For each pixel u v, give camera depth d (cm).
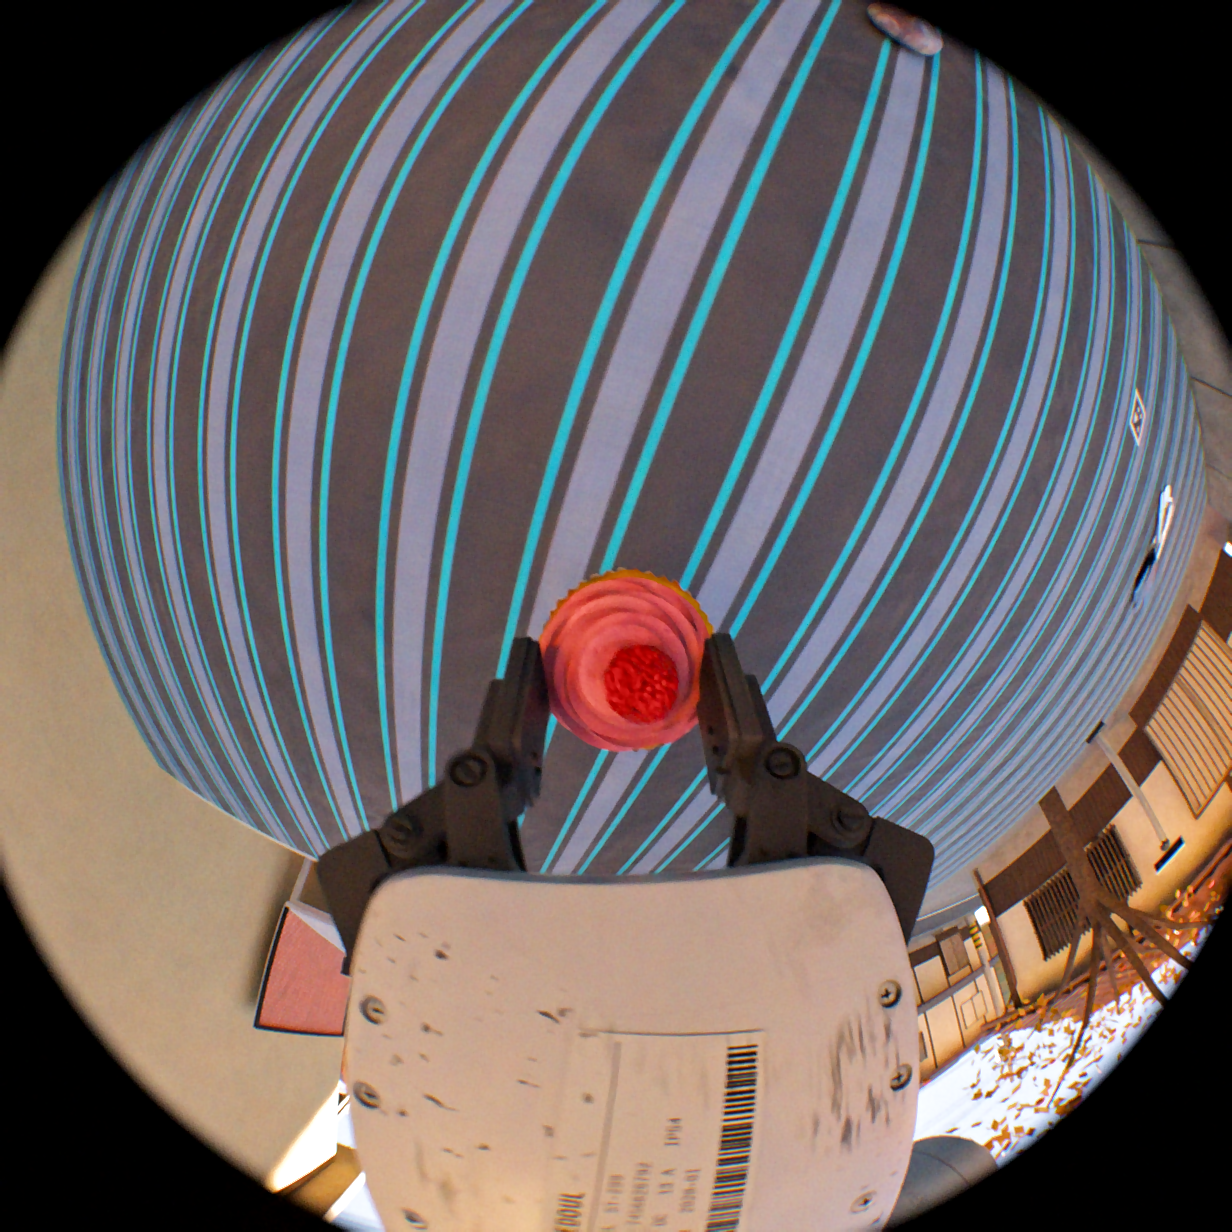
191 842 66.7
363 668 27.0
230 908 78.9
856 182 10.7
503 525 22.0
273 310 13.4
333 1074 105.4
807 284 15.0
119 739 42.7
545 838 39.3
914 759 35.7
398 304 15.0
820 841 8.0
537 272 14.9
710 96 8.3
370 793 36.0
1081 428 16.2
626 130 10.1
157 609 23.4
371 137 8.1
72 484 13.6
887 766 35.7
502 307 15.8
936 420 18.3
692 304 16.0
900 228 11.9
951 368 16.4
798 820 7.4
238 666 27.1
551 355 17.3
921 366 16.6
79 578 19.8
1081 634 28.2
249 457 18.1
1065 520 20.9
